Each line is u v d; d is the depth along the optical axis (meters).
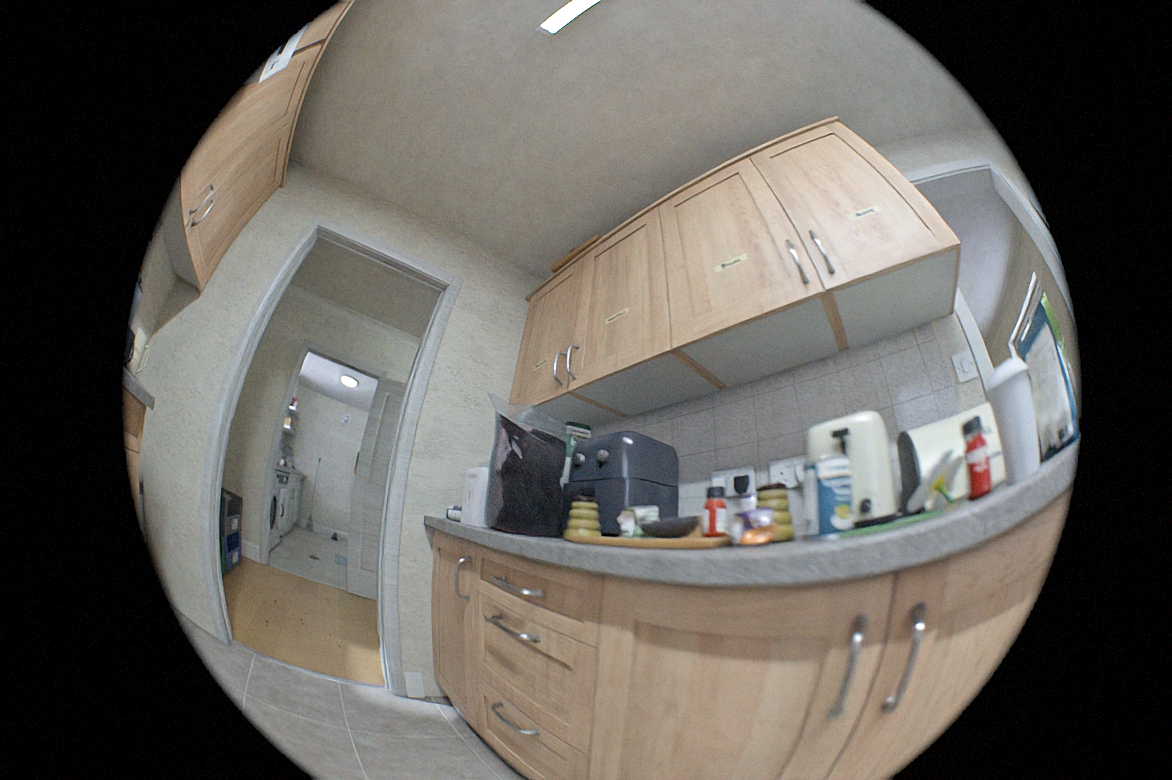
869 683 0.134
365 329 2.456
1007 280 0.690
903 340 0.625
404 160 1.034
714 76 0.686
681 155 1.096
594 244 1.412
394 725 0.460
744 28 0.411
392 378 2.593
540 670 0.489
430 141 0.971
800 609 0.252
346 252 1.137
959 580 0.113
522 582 0.623
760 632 0.271
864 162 0.509
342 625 1.097
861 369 0.725
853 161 0.540
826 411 0.784
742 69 0.617
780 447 0.865
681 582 0.337
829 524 0.317
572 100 0.868
